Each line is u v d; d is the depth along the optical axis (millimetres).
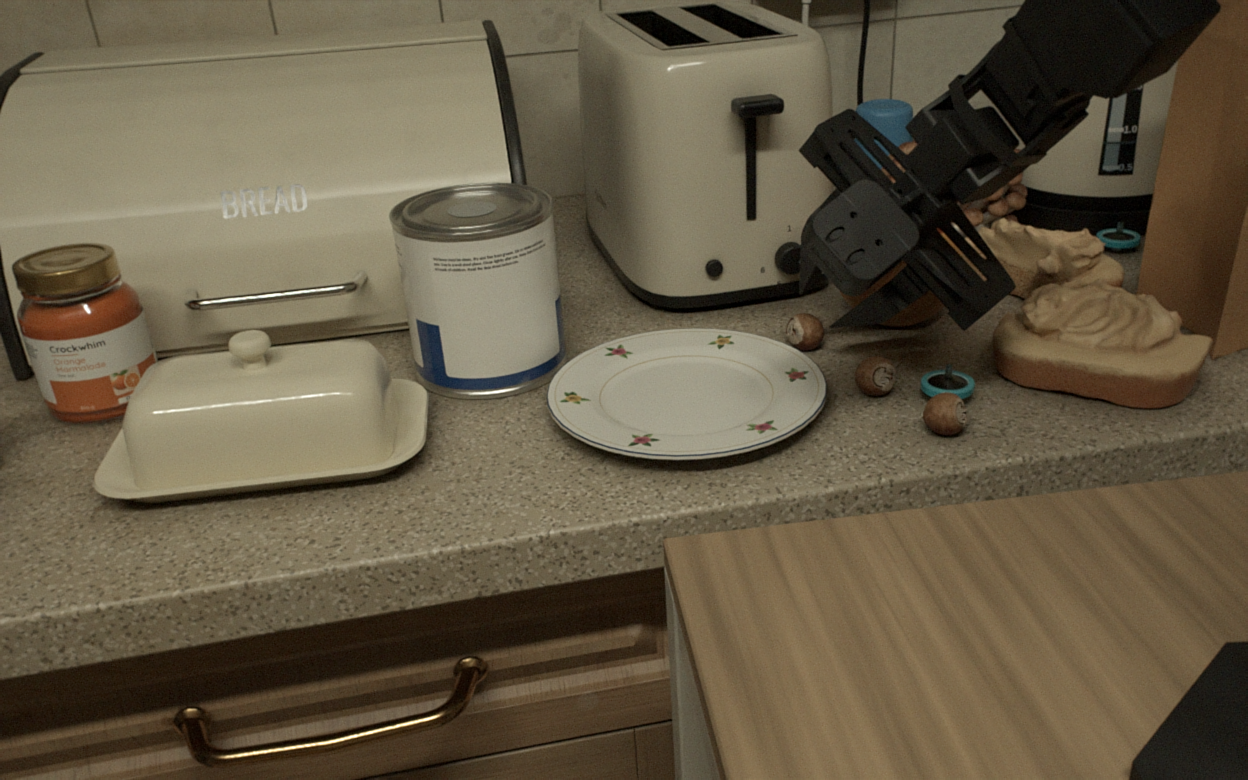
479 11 1054
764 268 850
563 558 617
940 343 789
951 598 493
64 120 829
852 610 489
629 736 732
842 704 439
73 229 802
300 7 1023
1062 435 669
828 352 786
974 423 687
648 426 691
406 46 1000
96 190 808
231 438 647
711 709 440
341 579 595
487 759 717
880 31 1138
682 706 559
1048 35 541
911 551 524
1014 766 407
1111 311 709
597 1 1070
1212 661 438
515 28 1067
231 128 833
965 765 409
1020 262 838
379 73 876
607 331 839
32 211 800
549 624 686
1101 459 659
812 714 435
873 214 594
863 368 714
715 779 455
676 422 693
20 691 626
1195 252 762
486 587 615
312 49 914
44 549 621
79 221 802
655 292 856
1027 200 985
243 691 660
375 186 830
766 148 809
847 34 1132
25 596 584
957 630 474
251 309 827
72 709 646
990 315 826
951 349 780
